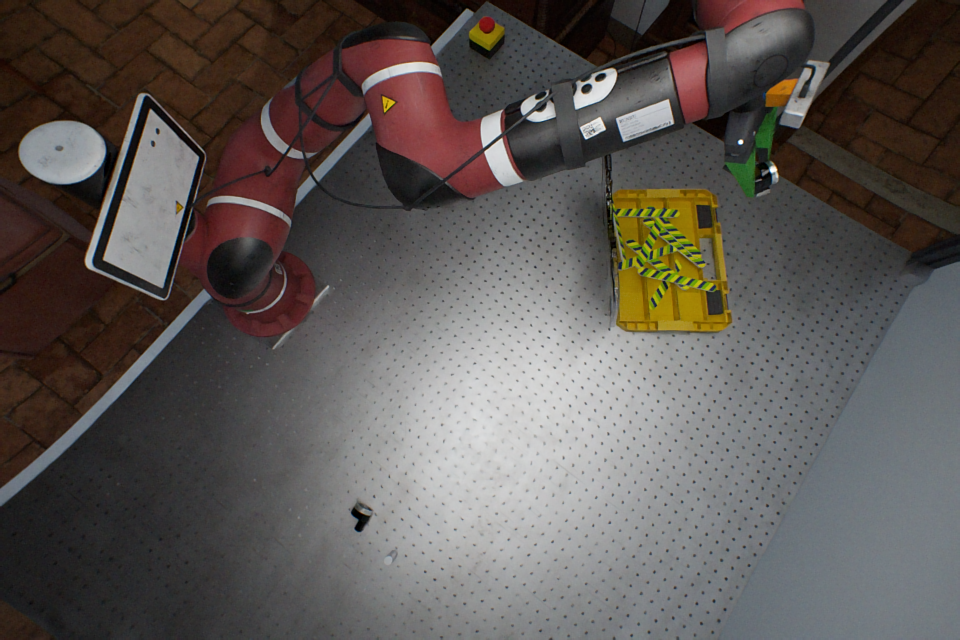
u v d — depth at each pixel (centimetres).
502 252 124.7
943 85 225.4
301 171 93.8
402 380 116.4
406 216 127.1
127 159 68.2
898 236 207.5
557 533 108.1
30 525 108.4
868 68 228.4
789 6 50.0
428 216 127.2
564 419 114.3
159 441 112.6
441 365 117.3
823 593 87.3
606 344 118.8
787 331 119.9
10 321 173.4
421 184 64.1
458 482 111.8
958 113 221.8
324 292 121.8
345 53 65.8
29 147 61.9
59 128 62.6
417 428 113.6
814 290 122.6
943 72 227.0
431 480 110.7
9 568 106.7
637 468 111.7
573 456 112.2
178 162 78.6
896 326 118.1
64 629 103.8
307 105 74.7
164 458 111.6
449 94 136.4
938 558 76.0
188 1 236.2
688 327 117.3
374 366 117.2
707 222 124.6
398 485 110.4
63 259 173.1
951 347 99.3
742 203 128.5
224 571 105.8
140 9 234.5
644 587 105.5
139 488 110.0
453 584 105.4
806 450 112.8
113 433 113.0
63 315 186.4
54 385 190.0
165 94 223.2
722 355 118.3
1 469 182.7
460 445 112.7
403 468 111.4
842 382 116.8
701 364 117.7
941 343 102.1
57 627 104.0
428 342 118.7
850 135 219.7
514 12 180.2
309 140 81.0
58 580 105.8
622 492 110.3
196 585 105.2
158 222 75.4
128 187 68.8
